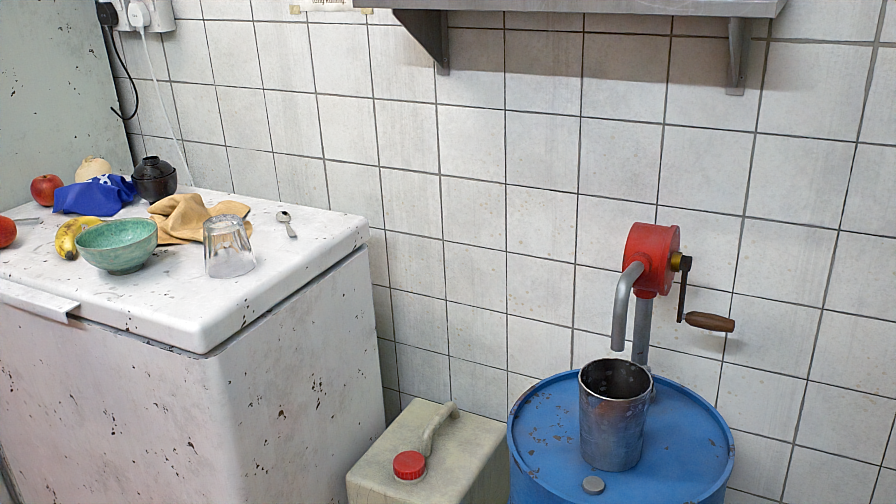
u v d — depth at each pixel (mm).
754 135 1168
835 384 1272
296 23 1504
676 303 1355
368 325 1528
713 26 1131
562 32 1249
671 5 961
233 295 1172
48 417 1459
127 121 1884
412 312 1681
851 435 1296
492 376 1645
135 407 1272
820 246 1189
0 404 1549
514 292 1521
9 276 1293
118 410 1306
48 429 1483
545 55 1280
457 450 1516
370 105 1501
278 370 1277
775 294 1258
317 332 1365
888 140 1079
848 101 1084
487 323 1589
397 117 1481
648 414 1268
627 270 1079
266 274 1237
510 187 1423
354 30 1445
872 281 1172
